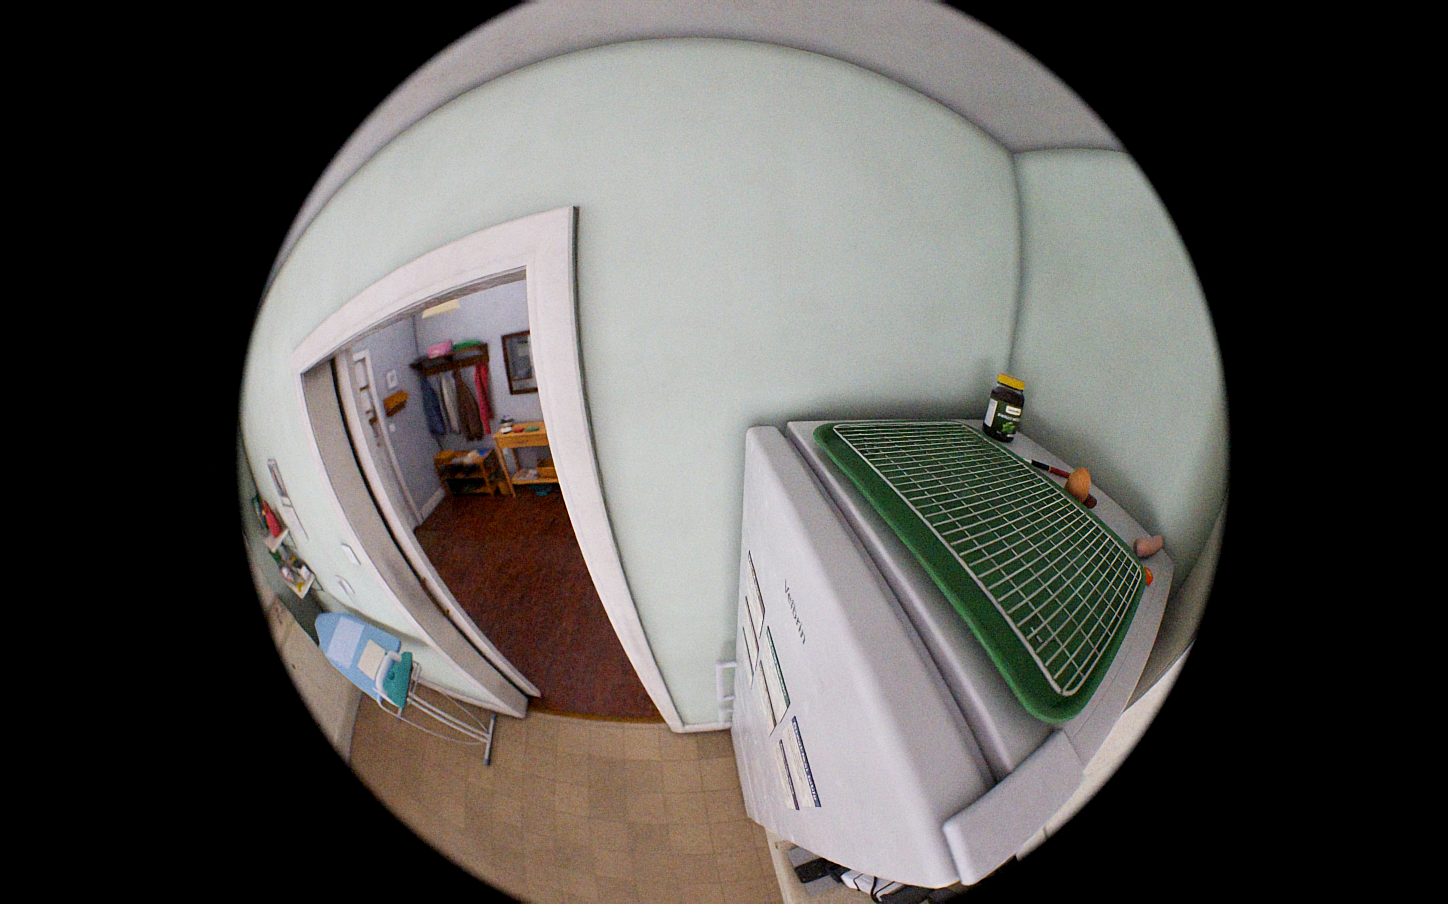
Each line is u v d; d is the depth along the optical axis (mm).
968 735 98
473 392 2753
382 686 371
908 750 97
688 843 636
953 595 163
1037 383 461
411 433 2345
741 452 533
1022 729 76
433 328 2292
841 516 304
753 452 426
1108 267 193
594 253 355
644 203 333
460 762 649
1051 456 398
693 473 538
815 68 224
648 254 370
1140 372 188
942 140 291
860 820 96
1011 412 412
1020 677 107
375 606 615
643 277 384
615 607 648
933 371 515
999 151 281
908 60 149
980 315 471
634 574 630
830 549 247
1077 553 185
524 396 2913
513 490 3043
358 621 569
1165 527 130
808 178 340
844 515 306
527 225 296
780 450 403
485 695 945
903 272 423
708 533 604
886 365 497
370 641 532
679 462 524
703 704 1067
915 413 551
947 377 526
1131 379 214
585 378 435
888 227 384
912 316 461
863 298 439
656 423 487
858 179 343
